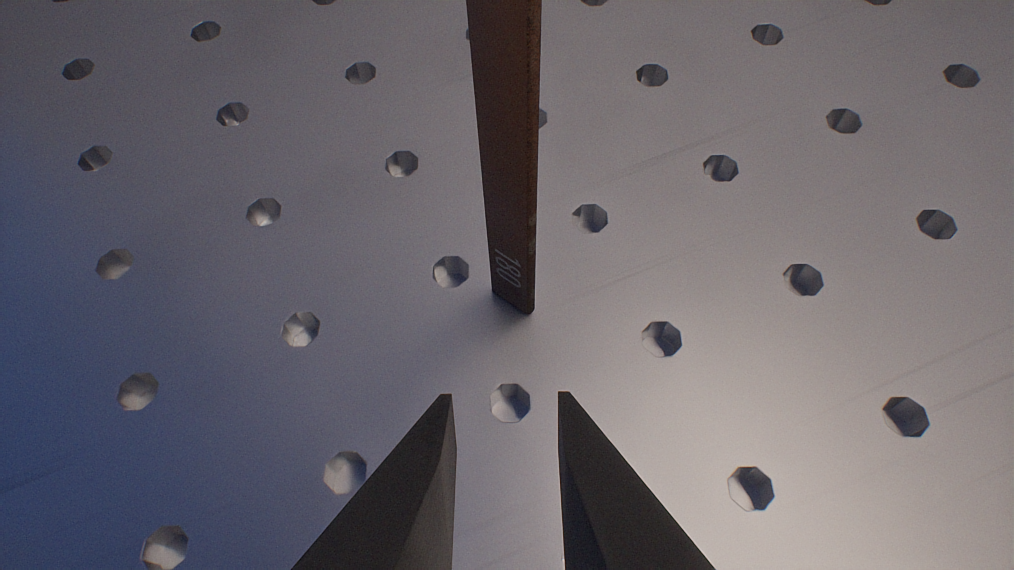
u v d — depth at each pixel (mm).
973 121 262
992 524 194
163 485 207
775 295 230
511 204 180
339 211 253
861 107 267
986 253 235
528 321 229
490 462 207
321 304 234
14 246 250
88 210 257
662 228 244
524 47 131
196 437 214
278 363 225
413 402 217
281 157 266
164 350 228
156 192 259
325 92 281
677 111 270
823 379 216
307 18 302
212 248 247
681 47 286
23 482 209
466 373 221
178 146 270
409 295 235
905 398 214
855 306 227
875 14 291
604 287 234
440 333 228
